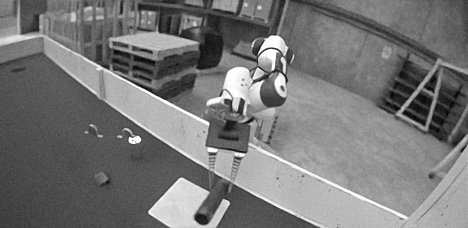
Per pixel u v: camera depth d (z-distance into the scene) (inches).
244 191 38.98
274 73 26.09
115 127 45.90
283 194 36.16
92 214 25.89
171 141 45.72
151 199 32.23
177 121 42.18
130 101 48.43
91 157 35.73
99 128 43.89
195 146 42.34
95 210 26.70
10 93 43.47
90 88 58.99
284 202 36.77
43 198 23.99
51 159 31.28
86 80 58.75
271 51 30.57
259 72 41.87
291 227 33.35
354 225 31.18
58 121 41.18
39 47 78.46
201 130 39.76
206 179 39.55
